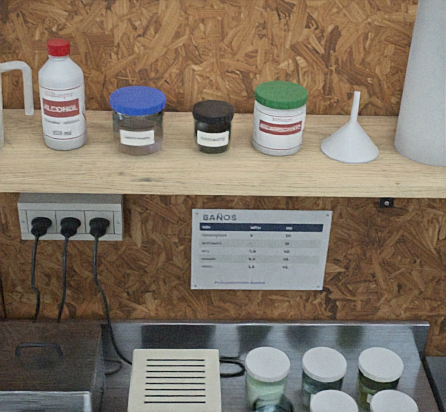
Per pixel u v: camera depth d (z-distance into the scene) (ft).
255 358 4.406
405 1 3.701
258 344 4.758
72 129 3.494
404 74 3.901
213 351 4.429
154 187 3.355
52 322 4.614
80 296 4.578
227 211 4.287
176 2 3.664
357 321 4.729
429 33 3.298
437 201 4.314
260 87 3.547
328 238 4.411
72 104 3.435
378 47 3.820
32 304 4.597
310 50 3.815
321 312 4.711
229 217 4.309
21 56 3.778
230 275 4.524
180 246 4.413
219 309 4.669
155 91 3.535
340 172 3.473
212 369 4.304
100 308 4.632
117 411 4.427
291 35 3.771
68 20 3.691
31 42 3.742
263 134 3.540
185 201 4.254
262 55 3.820
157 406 4.055
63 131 3.484
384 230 4.405
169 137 3.704
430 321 4.781
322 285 4.590
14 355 4.053
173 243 4.400
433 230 4.418
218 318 4.707
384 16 3.737
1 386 3.862
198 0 3.663
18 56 3.777
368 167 3.523
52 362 4.020
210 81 3.883
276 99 3.439
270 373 4.308
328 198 4.277
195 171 3.431
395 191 3.410
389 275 4.579
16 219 4.276
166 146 3.624
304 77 3.890
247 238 4.389
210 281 4.542
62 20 3.690
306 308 4.690
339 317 4.737
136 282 4.538
